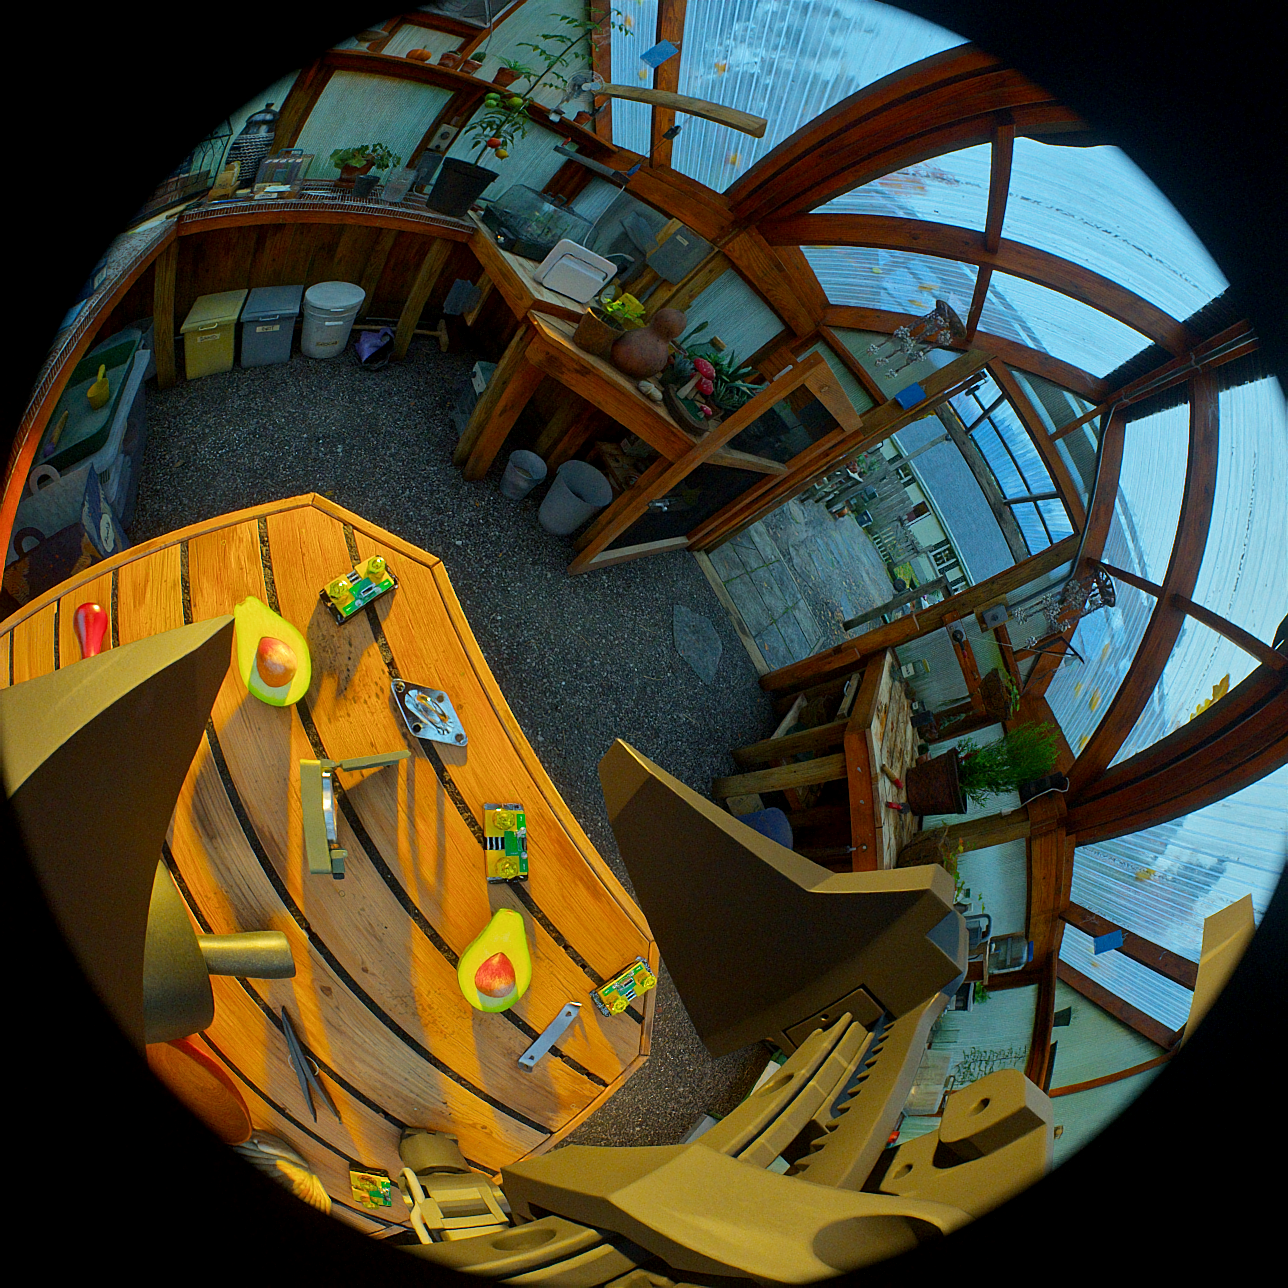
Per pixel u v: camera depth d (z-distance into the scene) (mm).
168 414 401
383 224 561
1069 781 716
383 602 308
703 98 355
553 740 1219
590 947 299
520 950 234
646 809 77
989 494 2476
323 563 272
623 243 1052
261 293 513
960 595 1450
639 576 1852
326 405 968
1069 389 777
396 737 275
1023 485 2025
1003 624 1361
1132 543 677
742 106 334
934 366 1193
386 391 1199
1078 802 681
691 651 1884
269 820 166
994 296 669
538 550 1495
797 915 52
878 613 3534
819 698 1841
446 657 336
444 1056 150
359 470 1038
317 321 789
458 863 264
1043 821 701
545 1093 172
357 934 174
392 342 1157
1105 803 487
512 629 1283
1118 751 572
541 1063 194
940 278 749
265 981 91
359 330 1145
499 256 798
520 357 993
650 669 1654
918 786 1168
